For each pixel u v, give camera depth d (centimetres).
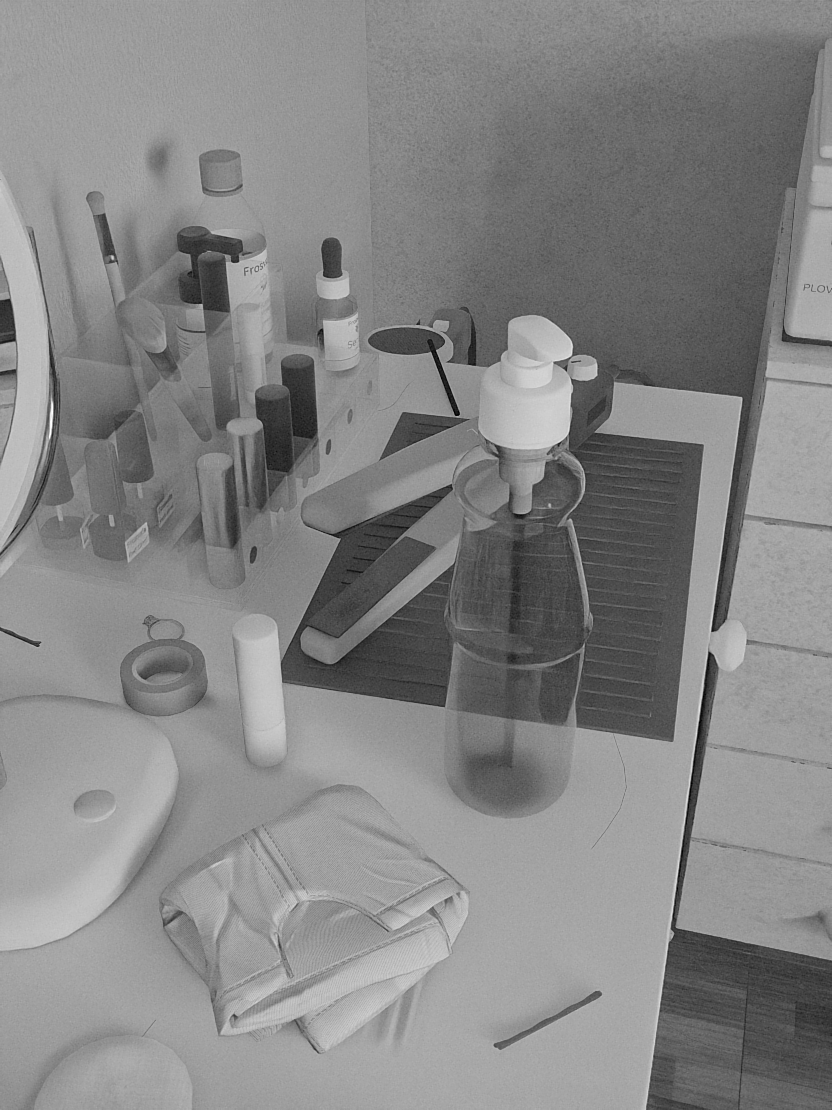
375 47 134.3
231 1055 48.9
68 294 82.9
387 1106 47.1
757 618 111.9
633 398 89.7
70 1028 49.9
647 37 126.7
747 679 115.8
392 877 52.8
